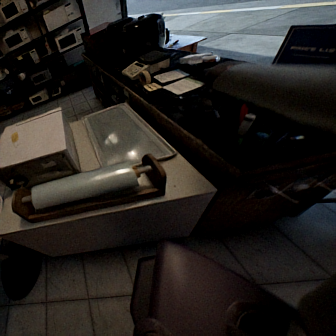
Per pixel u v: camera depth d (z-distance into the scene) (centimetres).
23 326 87.5
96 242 81.5
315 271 65.7
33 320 87.8
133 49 107.1
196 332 24.6
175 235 80.6
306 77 14.8
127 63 119.4
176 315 26.5
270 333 17.6
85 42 182.0
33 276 101.9
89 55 183.7
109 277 88.9
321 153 35.0
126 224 64.0
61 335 79.6
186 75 77.5
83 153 80.3
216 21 304.8
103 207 55.1
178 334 25.0
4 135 86.2
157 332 25.6
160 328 25.8
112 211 53.6
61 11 223.9
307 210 79.2
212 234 85.9
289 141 39.2
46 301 91.7
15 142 75.3
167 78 82.1
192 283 28.3
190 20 369.1
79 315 82.4
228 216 68.4
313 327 13.2
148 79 77.4
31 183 73.5
